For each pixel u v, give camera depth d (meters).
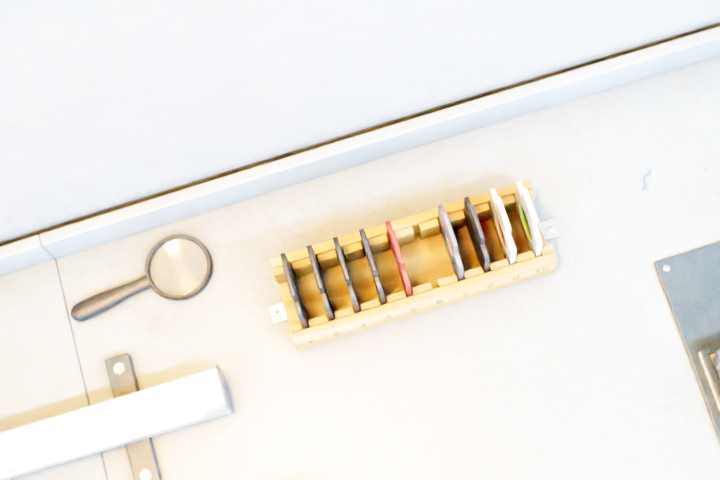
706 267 1.597
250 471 1.573
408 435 1.571
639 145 1.658
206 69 1.383
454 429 1.569
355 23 1.384
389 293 1.613
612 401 1.563
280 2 1.298
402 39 1.450
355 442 1.574
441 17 1.428
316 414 1.588
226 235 1.667
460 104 1.630
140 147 1.511
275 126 1.566
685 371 1.566
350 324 1.567
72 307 1.639
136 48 1.298
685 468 1.531
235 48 1.359
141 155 1.531
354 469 1.564
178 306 1.643
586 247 1.623
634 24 1.588
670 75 1.684
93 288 1.660
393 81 1.545
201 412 1.562
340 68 1.473
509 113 1.664
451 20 1.441
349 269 1.627
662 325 1.586
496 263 1.577
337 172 1.680
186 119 1.479
